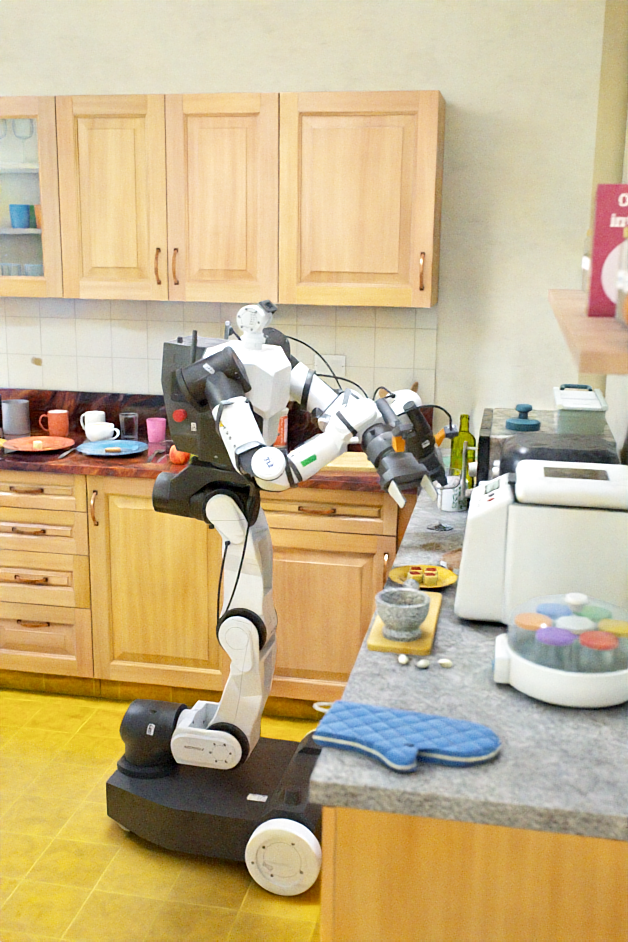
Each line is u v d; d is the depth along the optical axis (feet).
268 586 9.447
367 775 5.117
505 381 12.546
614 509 6.769
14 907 8.690
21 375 13.766
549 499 6.769
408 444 8.789
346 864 5.138
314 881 8.773
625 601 6.820
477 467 9.090
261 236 11.651
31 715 12.109
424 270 11.376
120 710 12.261
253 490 9.028
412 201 11.256
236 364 8.043
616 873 4.860
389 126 11.123
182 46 12.421
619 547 6.744
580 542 6.788
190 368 8.125
